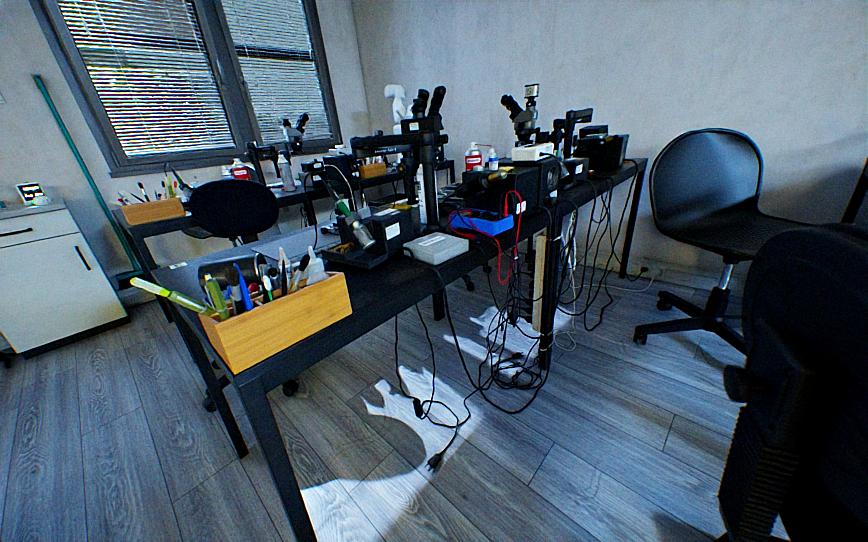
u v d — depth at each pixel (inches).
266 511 40.48
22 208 70.12
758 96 62.24
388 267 30.84
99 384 65.69
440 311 73.40
